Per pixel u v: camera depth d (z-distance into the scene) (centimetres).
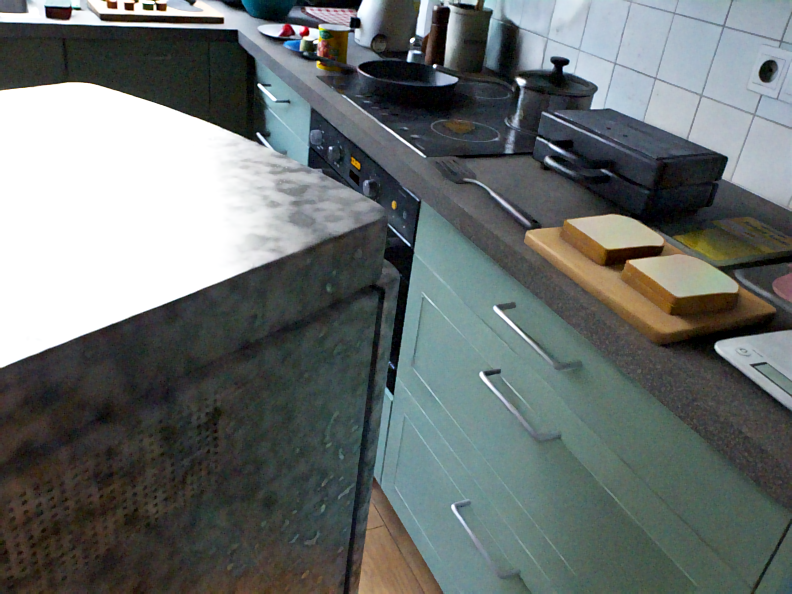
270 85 205.8
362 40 209.8
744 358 79.0
